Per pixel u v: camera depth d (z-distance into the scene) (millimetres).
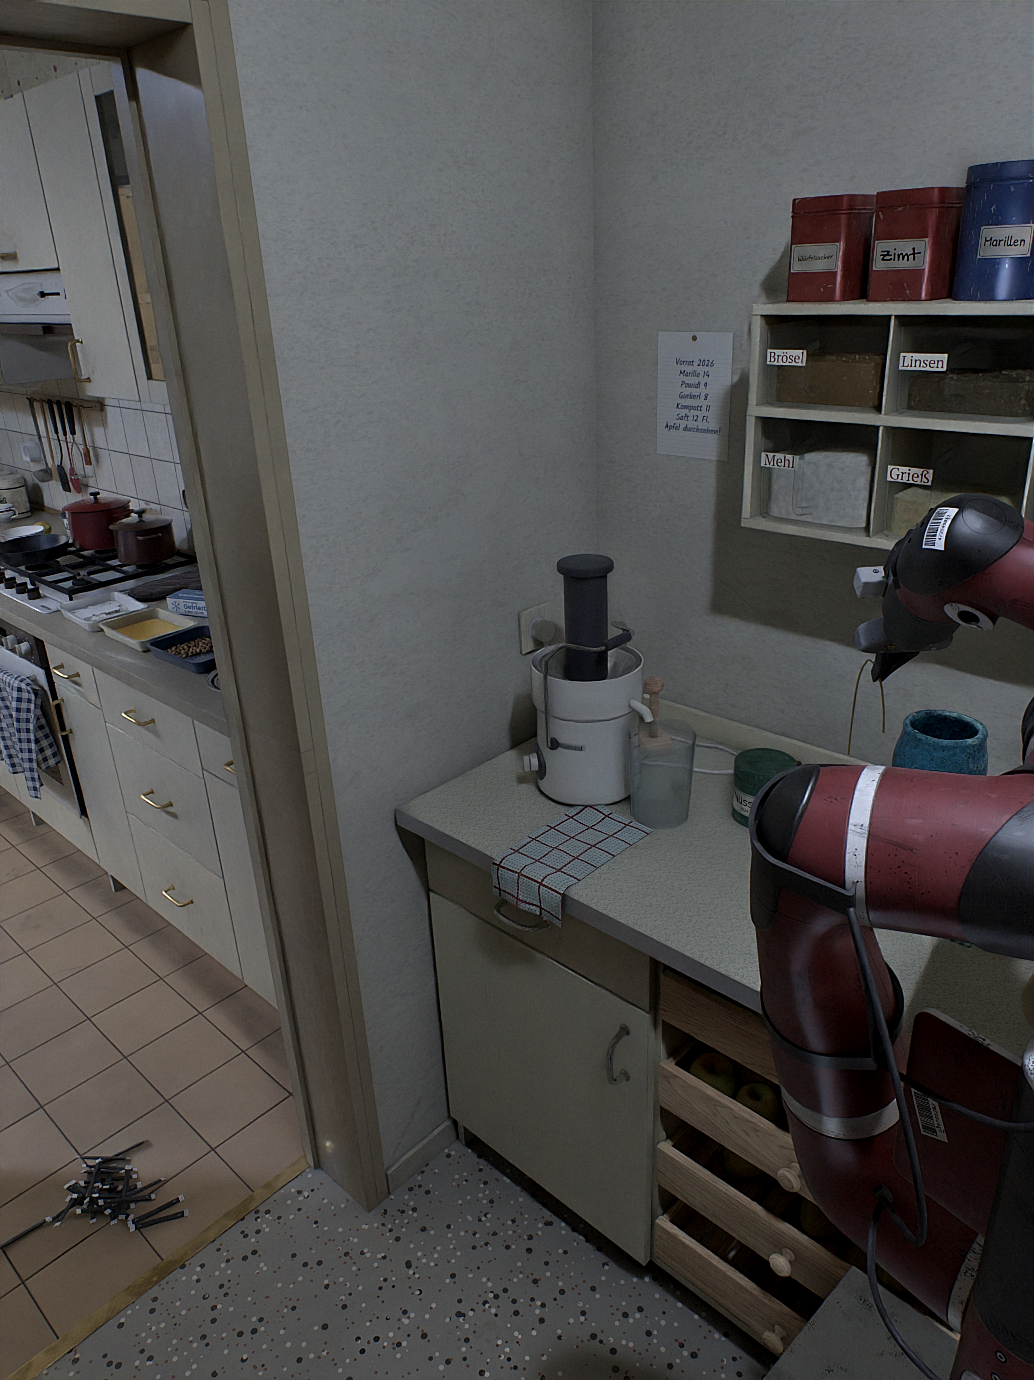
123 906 2951
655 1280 1802
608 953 1518
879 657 1107
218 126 1199
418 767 1755
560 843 1584
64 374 3111
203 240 1274
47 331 2656
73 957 2738
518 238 1612
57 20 1105
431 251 1492
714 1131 1491
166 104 1235
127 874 2817
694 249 1613
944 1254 750
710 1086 1486
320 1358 1698
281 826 1667
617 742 1640
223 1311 1783
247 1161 2083
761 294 1558
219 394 1366
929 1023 694
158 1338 1743
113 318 2360
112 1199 1967
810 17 1377
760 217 1519
